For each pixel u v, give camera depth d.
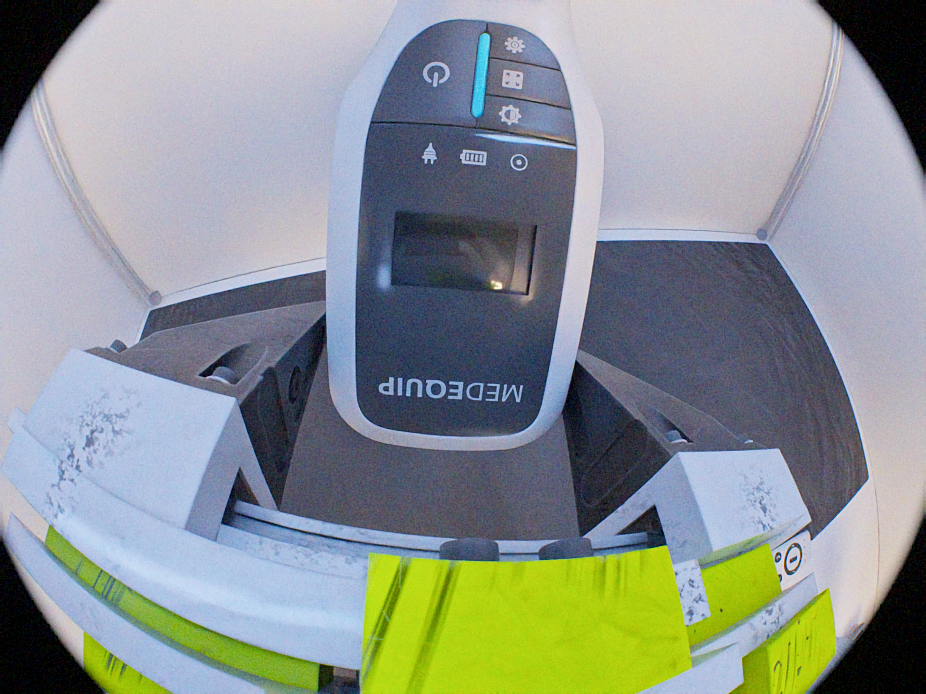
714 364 0.364
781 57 0.196
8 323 0.132
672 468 0.054
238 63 0.223
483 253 0.079
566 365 0.090
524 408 0.091
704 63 0.252
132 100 0.194
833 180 0.284
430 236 0.077
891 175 0.136
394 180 0.070
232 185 0.345
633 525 0.061
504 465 0.318
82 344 0.287
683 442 0.061
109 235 0.325
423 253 0.078
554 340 0.085
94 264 0.310
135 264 0.389
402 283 0.080
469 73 0.061
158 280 0.430
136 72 0.167
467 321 0.082
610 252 0.464
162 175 0.295
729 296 0.422
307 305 0.096
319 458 0.324
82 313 0.288
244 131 0.292
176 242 0.386
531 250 0.079
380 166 0.069
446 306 0.081
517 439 0.095
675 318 0.402
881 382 0.239
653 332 0.392
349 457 0.325
